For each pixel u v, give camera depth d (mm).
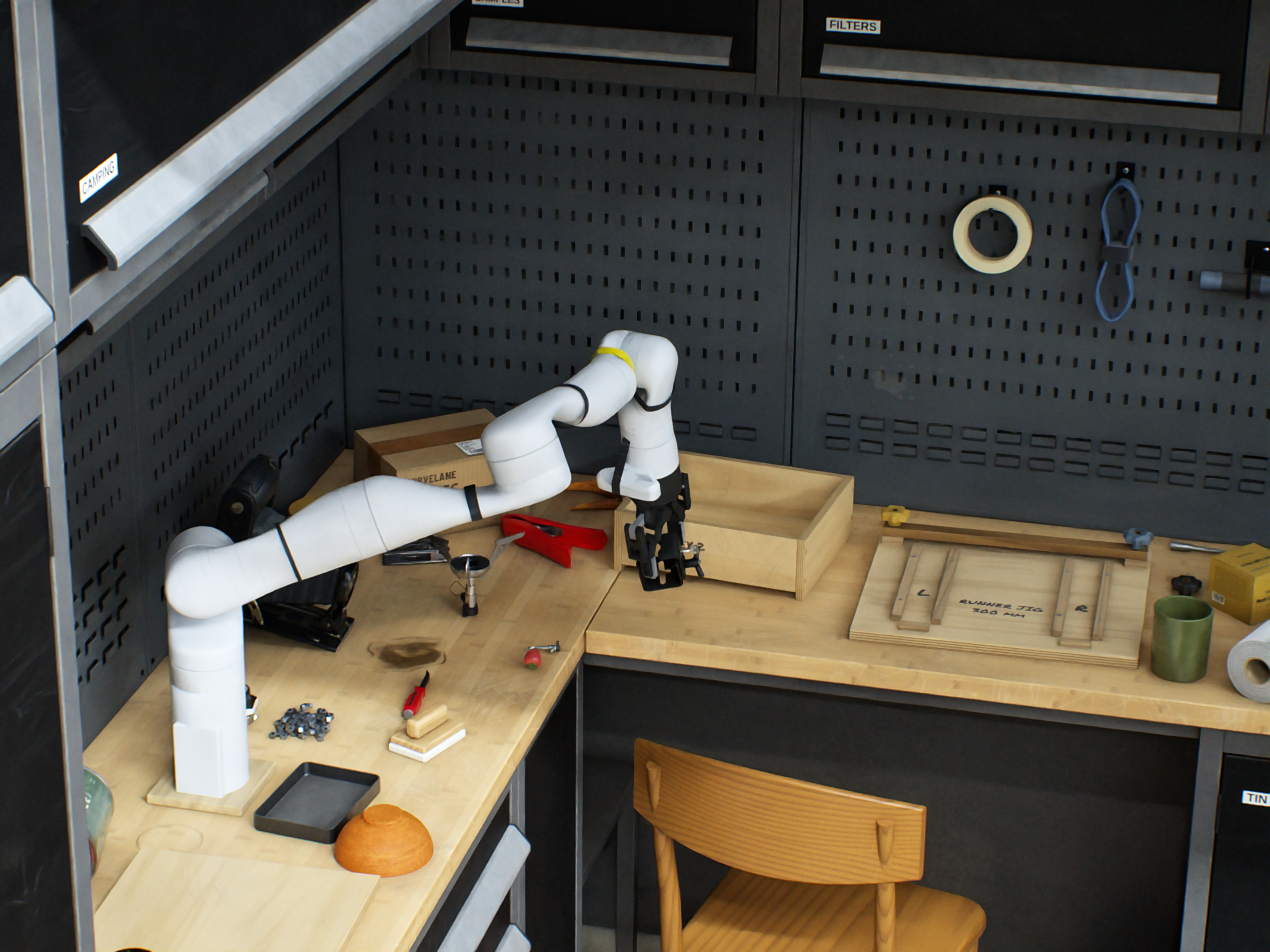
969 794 4960
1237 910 4267
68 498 3849
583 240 4687
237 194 3697
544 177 4664
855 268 4599
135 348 4013
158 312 4078
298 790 3895
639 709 5047
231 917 3592
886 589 4424
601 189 4649
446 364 4822
